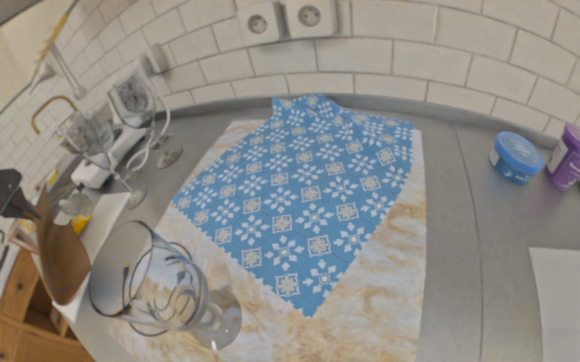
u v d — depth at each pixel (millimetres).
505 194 275
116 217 348
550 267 199
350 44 329
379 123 388
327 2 244
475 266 226
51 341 561
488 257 228
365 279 236
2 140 339
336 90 423
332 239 266
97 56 364
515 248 227
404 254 246
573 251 200
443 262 235
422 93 373
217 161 381
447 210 272
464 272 224
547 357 144
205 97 499
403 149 340
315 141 374
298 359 197
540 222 239
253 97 462
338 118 398
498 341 174
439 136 359
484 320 191
